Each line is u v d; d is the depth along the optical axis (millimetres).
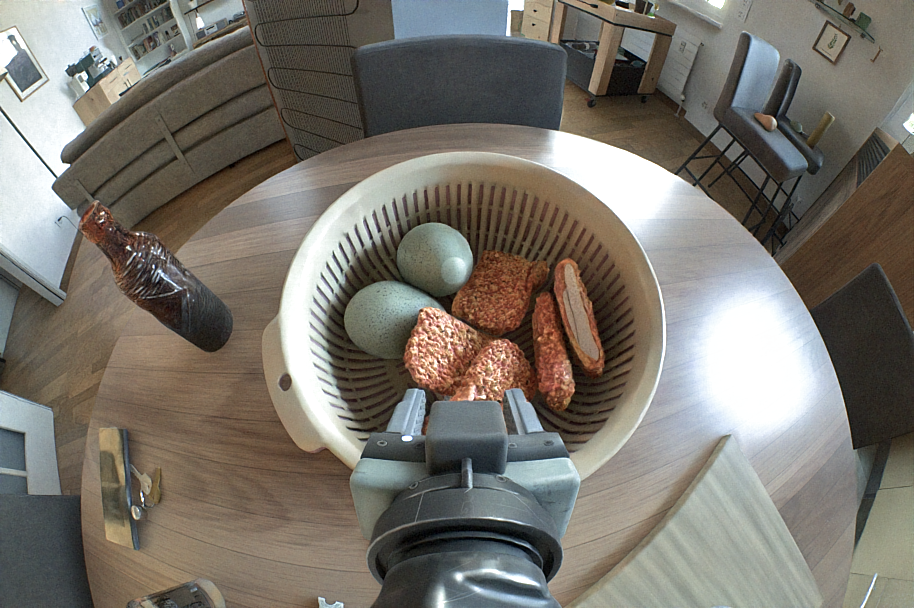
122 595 100
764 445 206
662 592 140
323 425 154
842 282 443
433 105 497
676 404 246
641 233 346
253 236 347
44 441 583
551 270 297
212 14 2510
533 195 264
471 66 452
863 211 325
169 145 1190
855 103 502
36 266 874
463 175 264
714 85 1399
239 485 210
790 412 217
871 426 188
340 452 146
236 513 195
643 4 1324
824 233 480
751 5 772
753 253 337
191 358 269
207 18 2513
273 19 483
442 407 113
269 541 186
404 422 147
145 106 934
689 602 126
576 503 211
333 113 714
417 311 231
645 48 1823
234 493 205
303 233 346
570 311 212
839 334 310
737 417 229
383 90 466
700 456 216
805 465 176
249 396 255
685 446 224
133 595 107
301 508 207
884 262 284
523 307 250
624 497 208
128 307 1123
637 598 142
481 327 243
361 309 225
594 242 246
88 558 108
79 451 689
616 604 142
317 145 877
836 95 594
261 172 1540
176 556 154
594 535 193
